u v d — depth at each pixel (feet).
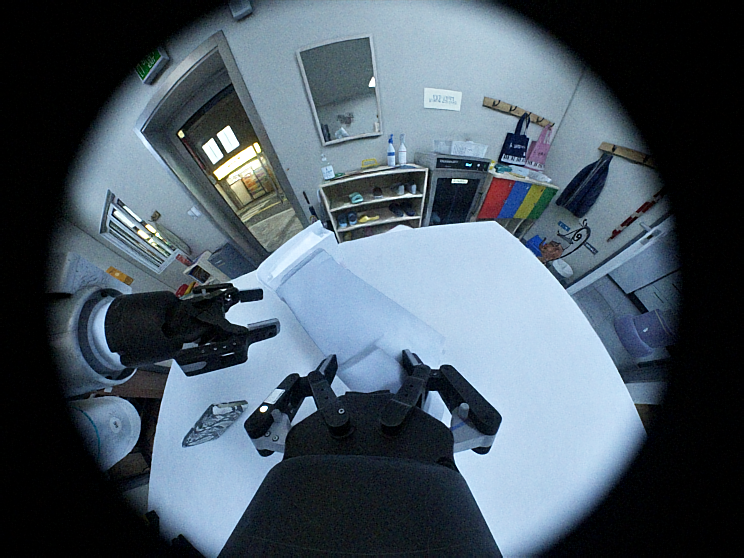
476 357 0.729
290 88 1.155
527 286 0.893
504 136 1.782
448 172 2.258
